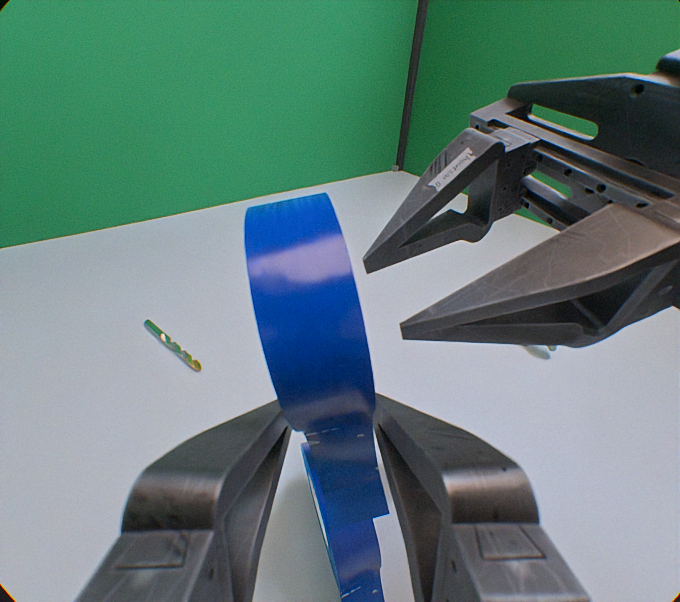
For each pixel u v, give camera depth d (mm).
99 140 558
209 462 67
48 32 460
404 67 828
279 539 232
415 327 106
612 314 101
